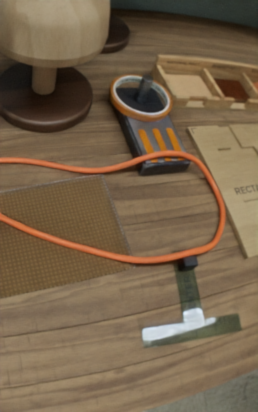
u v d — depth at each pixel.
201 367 0.277
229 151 0.403
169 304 0.308
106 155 0.392
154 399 0.264
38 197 0.360
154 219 0.353
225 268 0.327
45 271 0.320
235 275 0.323
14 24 0.272
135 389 0.269
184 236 0.344
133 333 0.294
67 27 0.265
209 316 0.302
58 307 0.305
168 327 0.294
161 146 0.373
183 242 0.341
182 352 0.285
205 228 0.350
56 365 0.279
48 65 0.302
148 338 0.292
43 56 0.291
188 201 0.366
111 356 0.284
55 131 0.404
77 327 0.296
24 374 0.274
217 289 0.316
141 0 0.582
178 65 0.448
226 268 0.327
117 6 0.594
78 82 0.429
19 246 0.332
